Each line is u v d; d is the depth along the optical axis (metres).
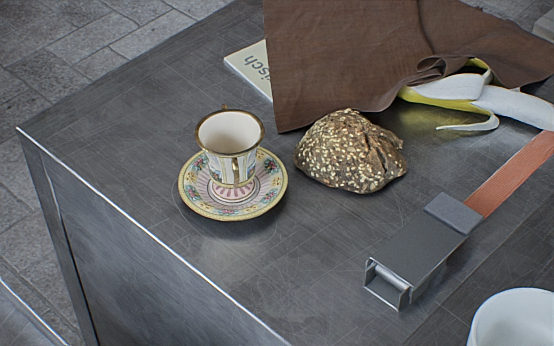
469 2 2.354
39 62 2.189
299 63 1.010
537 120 0.906
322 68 1.002
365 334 0.738
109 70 2.160
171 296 0.883
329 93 0.968
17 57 2.206
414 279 0.745
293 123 0.933
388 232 0.823
